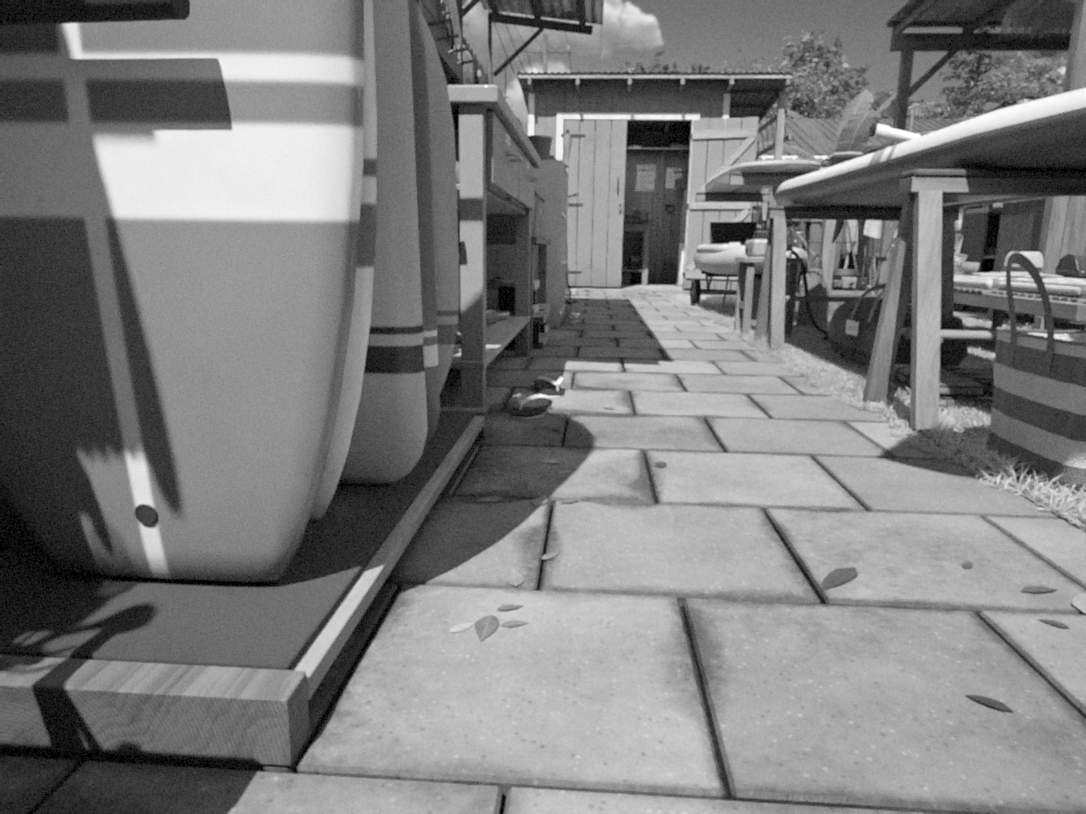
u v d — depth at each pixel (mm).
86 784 672
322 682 835
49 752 718
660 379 2853
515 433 1976
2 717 707
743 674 864
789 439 1960
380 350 1175
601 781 685
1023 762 721
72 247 766
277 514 852
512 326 2917
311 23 701
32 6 651
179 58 709
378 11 1026
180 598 869
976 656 911
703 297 7793
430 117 1440
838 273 6881
